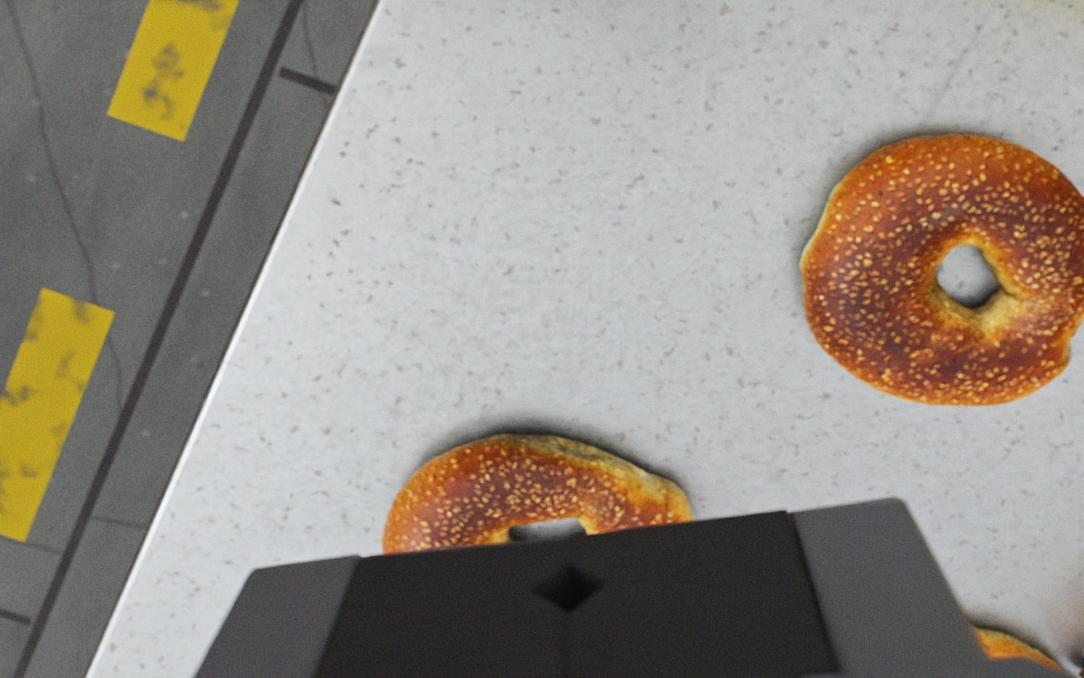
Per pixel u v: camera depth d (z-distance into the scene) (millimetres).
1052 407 500
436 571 62
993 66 459
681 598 56
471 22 460
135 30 1255
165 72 1266
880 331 463
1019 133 466
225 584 538
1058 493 511
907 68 460
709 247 484
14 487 1419
